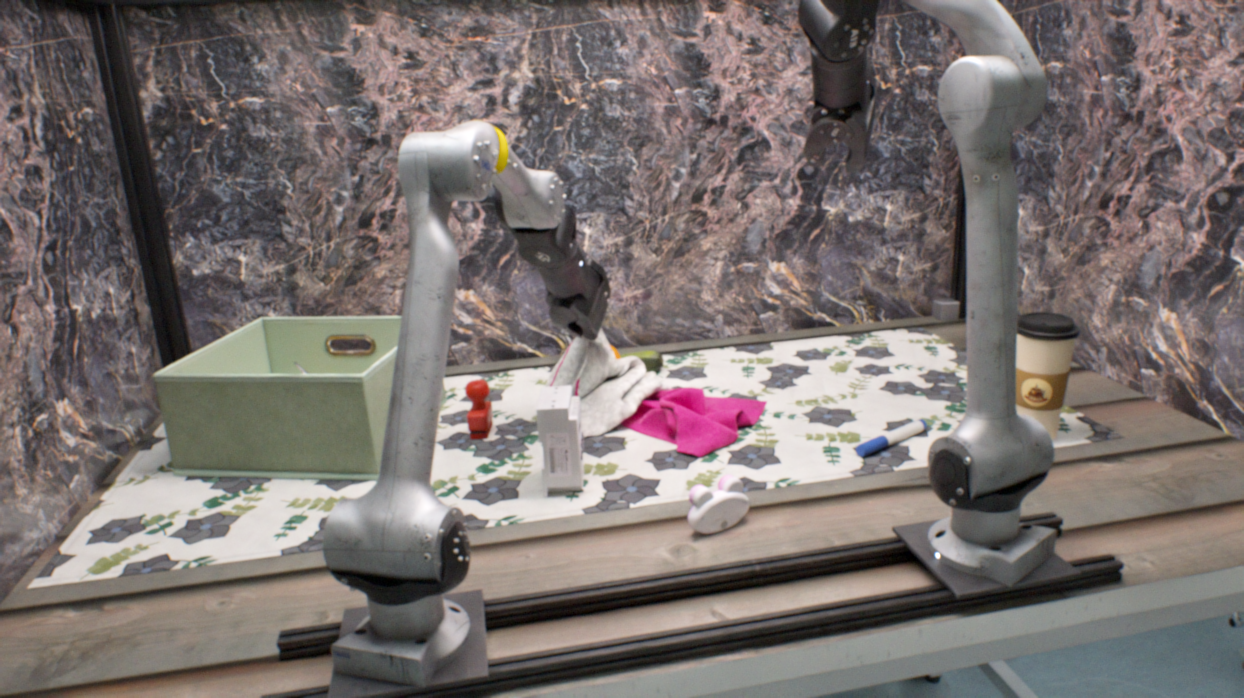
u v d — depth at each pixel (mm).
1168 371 1267
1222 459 1101
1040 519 942
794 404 1342
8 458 947
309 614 865
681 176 1577
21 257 1020
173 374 1139
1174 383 1257
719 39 1519
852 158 1097
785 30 1538
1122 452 1134
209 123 1391
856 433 1228
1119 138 1315
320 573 937
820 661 795
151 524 1055
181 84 1366
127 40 1325
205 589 915
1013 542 842
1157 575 865
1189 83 1176
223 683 768
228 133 1401
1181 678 1980
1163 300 1262
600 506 1055
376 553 715
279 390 1126
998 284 789
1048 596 841
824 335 1675
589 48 1479
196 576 940
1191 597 871
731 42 1525
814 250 1673
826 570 894
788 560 887
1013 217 779
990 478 808
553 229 1061
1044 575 830
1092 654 2077
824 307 1713
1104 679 1992
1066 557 904
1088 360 1434
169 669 790
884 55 1588
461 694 740
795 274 1680
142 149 1347
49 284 1083
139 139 1341
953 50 1613
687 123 1551
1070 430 1205
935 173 1678
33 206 1061
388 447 745
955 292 1747
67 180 1162
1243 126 1100
